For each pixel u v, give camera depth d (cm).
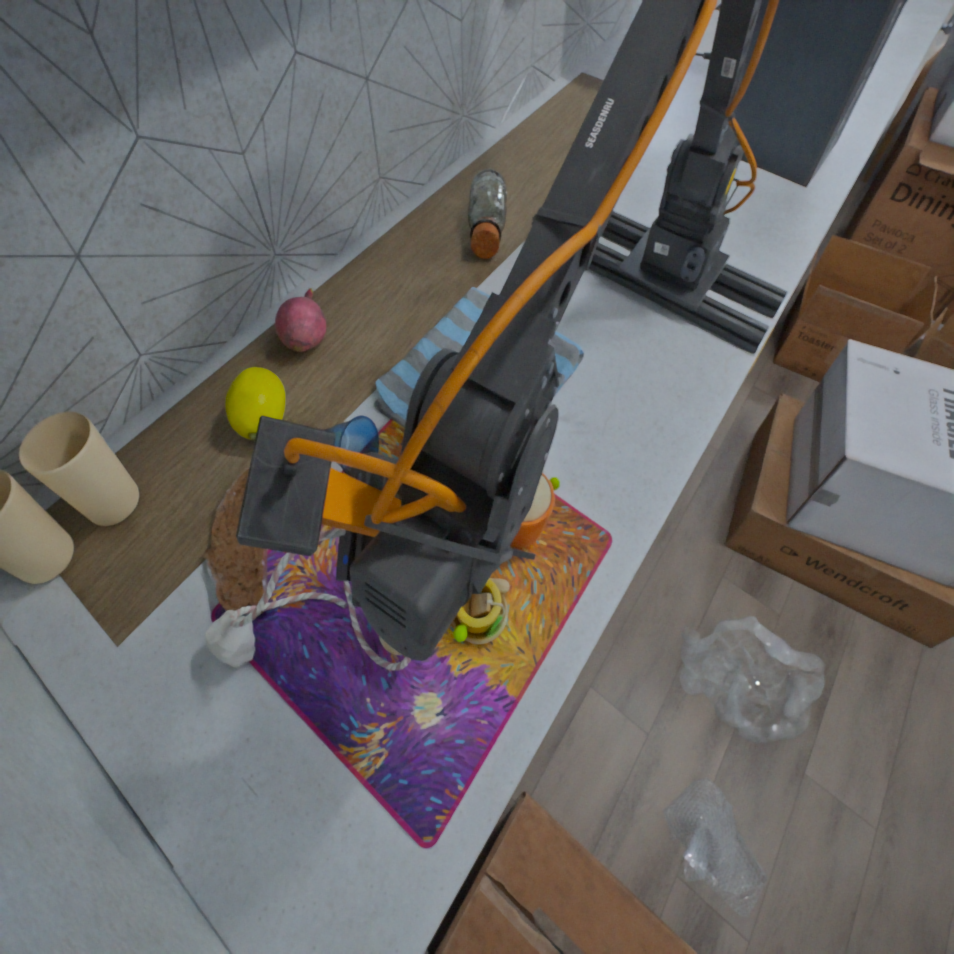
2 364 59.7
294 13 68.7
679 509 174.6
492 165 107.7
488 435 28.7
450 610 33.2
